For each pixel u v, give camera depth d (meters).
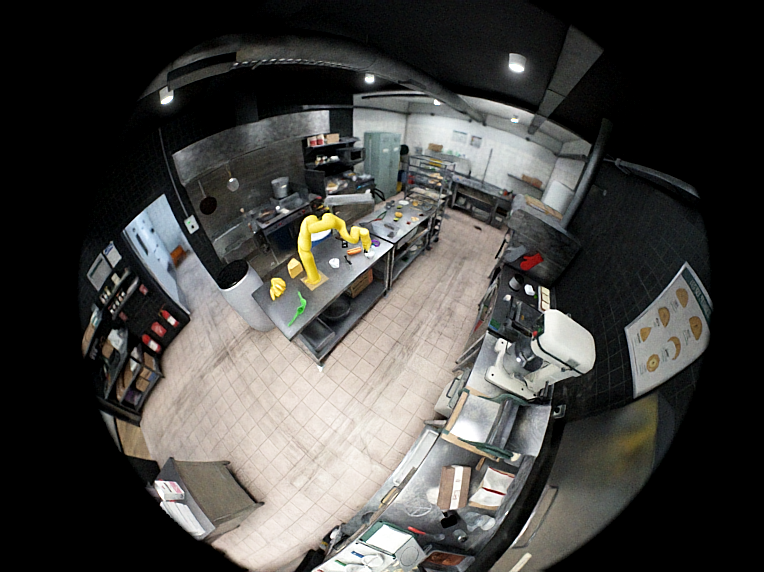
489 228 4.325
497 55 0.455
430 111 3.562
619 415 0.170
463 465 0.686
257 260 2.257
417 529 0.413
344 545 0.313
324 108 2.193
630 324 0.426
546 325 0.701
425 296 2.668
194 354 1.577
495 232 4.226
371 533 0.378
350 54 0.493
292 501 0.803
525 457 0.666
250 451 1.062
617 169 0.589
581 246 1.212
